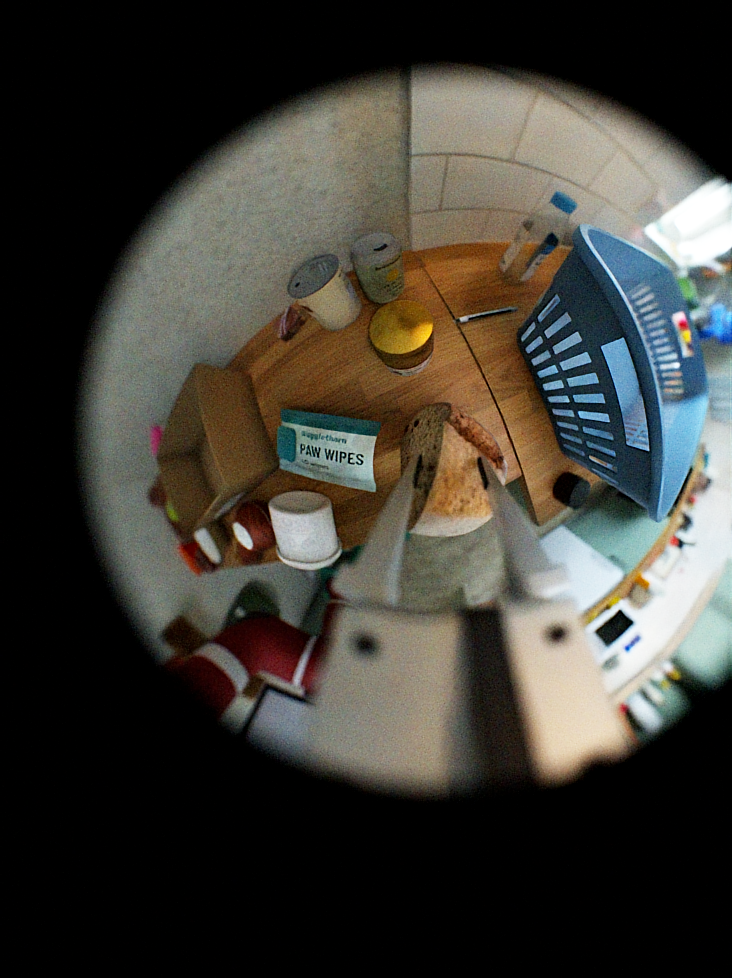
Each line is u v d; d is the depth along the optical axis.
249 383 0.199
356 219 0.119
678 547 0.522
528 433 0.286
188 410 0.105
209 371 0.106
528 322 0.215
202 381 0.094
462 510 0.123
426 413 0.200
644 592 0.420
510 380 0.275
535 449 0.290
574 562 0.907
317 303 0.149
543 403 0.286
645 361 0.074
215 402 0.117
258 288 0.125
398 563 0.061
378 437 0.256
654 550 0.519
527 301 0.269
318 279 0.128
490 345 0.267
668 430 0.180
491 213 0.165
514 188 0.104
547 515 0.308
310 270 0.123
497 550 1.325
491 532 1.297
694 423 0.136
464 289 0.253
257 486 0.226
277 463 0.224
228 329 0.136
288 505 0.173
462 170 0.073
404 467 0.184
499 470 0.175
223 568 0.198
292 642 0.112
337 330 0.232
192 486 0.135
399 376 0.253
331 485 0.251
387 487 0.264
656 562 0.569
